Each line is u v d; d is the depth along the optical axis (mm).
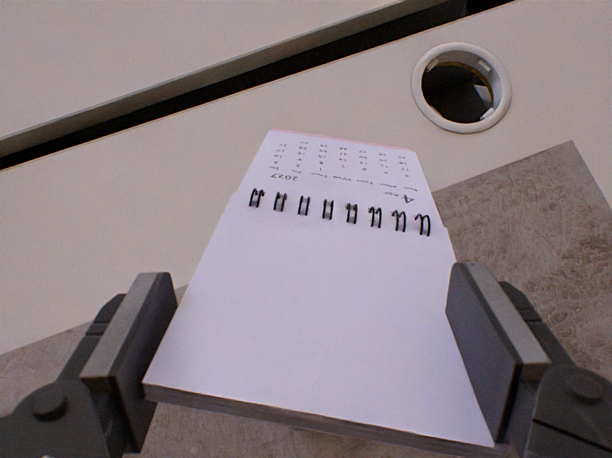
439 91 552
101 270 372
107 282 370
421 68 424
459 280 110
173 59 411
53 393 75
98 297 367
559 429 68
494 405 91
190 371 95
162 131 403
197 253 378
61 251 375
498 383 89
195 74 410
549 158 408
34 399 74
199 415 348
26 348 355
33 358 353
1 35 411
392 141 408
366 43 499
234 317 109
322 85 419
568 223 394
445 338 114
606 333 373
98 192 387
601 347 370
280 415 94
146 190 389
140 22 419
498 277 381
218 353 100
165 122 405
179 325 105
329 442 346
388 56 428
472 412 98
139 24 418
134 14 420
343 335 110
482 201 396
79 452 67
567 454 64
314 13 427
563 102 423
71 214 382
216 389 92
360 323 114
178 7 424
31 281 368
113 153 396
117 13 420
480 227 391
